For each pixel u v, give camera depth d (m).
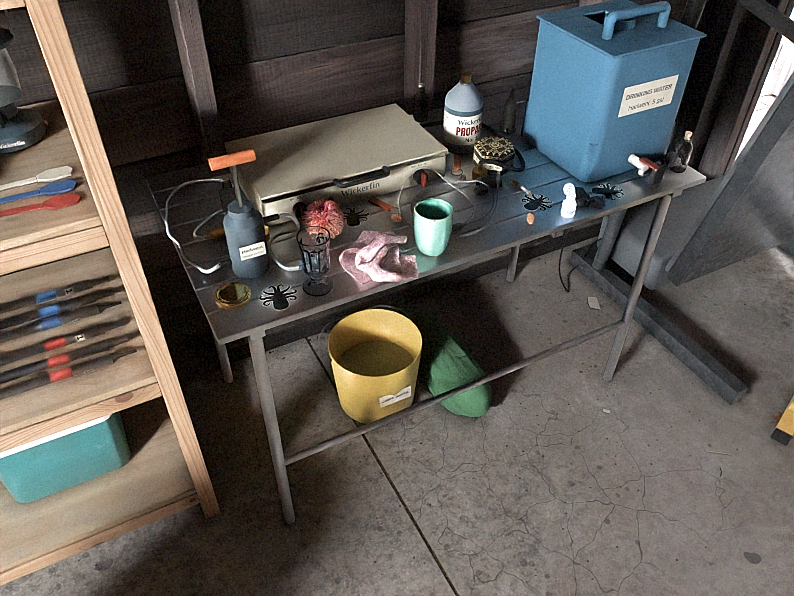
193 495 1.668
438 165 1.588
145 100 1.633
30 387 1.340
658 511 1.777
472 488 1.826
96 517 1.601
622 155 1.600
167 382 1.403
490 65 2.056
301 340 2.242
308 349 2.211
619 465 1.883
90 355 1.422
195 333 2.143
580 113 1.535
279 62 1.735
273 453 1.537
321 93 1.844
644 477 1.855
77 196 1.151
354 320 2.007
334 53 1.791
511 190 1.585
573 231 2.597
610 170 1.613
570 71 1.522
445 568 1.657
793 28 1.535
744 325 2.309
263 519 1.753
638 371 2.148
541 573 1.649
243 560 1.669
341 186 1.453
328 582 1.629
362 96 1.911
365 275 1.340
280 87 1.778
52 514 1.606
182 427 1.504
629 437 1.955
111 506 1.623
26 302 1.523
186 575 1.639
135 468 1.703
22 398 1.335
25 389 1.337
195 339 2.144
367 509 1.776
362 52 1.828
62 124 1.355
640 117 1.548
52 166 1.233
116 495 1.646
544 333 2.274
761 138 1.784
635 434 1.963
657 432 1.969
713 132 2.772
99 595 1.601
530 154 1.711
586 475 1.859
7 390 1.325
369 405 1.906
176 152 1.761
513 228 1.471
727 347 2.230
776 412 2.027
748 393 2.082
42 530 1.575
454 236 1.454
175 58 1.606
